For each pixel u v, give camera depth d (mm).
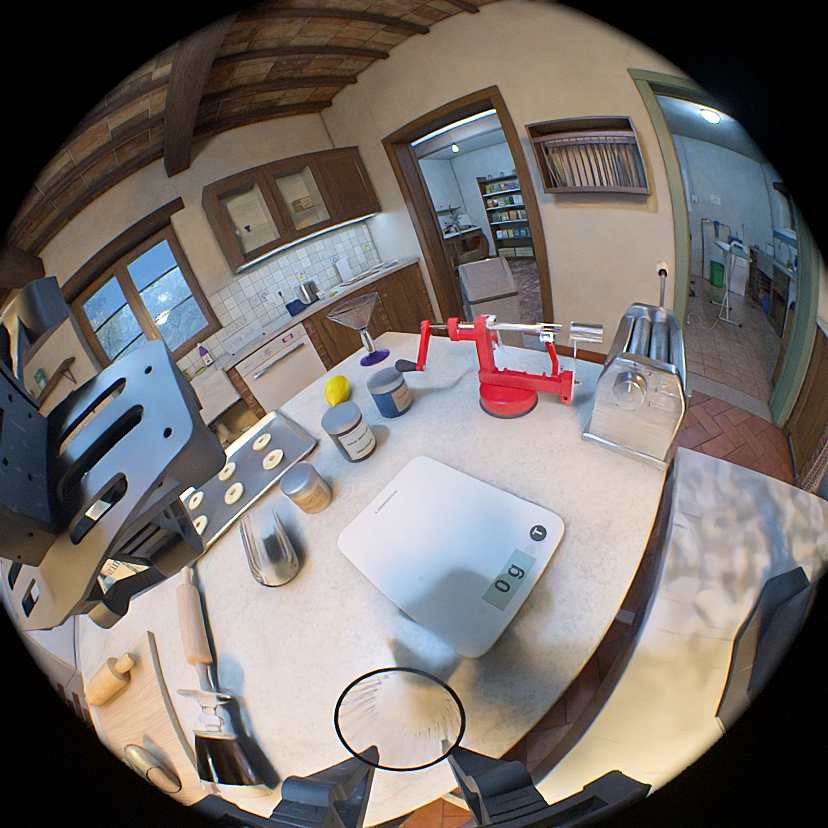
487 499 291
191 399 64
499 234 4832
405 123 1297
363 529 312
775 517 87
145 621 257
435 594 228
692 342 1498
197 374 1812
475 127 2200
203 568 343
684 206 589
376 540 295
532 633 182
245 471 517
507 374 391
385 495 342
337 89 1140
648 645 114
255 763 88
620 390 221
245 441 614
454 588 227
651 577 181
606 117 450
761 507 112
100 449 51
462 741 116
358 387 626
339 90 1168
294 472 369
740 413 872
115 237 913
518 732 109
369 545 292
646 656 107
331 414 411
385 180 1878
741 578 88
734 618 66
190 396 65
